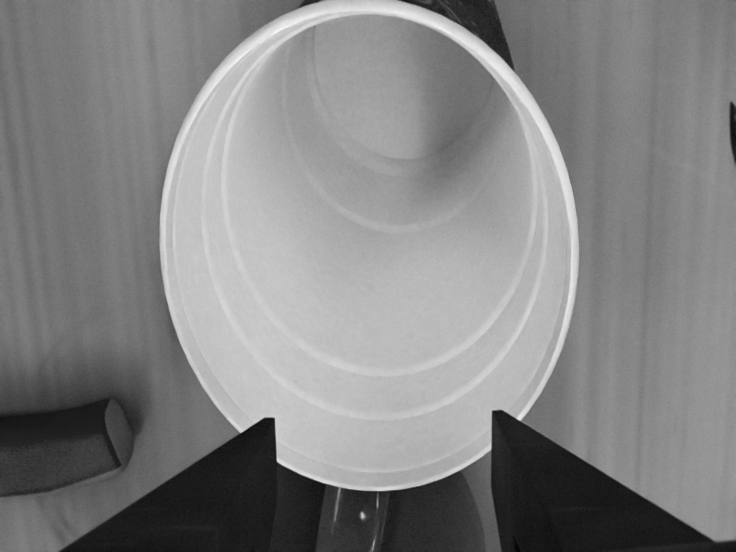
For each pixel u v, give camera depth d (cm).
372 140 38.5
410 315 33.0
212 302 29.6
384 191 37.4
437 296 33.2
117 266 40.2
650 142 38.1
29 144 39.3
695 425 40.5
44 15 38.1
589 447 41.0
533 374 28.5
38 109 39.0
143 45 38.2
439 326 32.2
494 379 29.6
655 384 40.2
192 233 28.9
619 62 37.5
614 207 38.7
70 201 39.7
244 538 19.4
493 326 30.8
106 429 40.3
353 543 32.6
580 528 17.3
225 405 29.0
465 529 39.5
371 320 32.9
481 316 31.3
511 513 20.2
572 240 27.2
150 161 39.2
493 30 31.9
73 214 39.9
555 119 38.1
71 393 41.6
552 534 17.4
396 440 30.0
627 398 40.4
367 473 29.5
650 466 41.0
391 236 35.8
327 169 36.7
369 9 26.1
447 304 32.8
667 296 39.4
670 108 37.7
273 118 34.3
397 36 37.5
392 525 36.6
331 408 30.5
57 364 41.3
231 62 26.7
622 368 40.1
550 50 37.5
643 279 39.3
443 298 33.0
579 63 37.5
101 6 38.0
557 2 37.1
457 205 35.8
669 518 17.5
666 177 38.3
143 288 40.4
